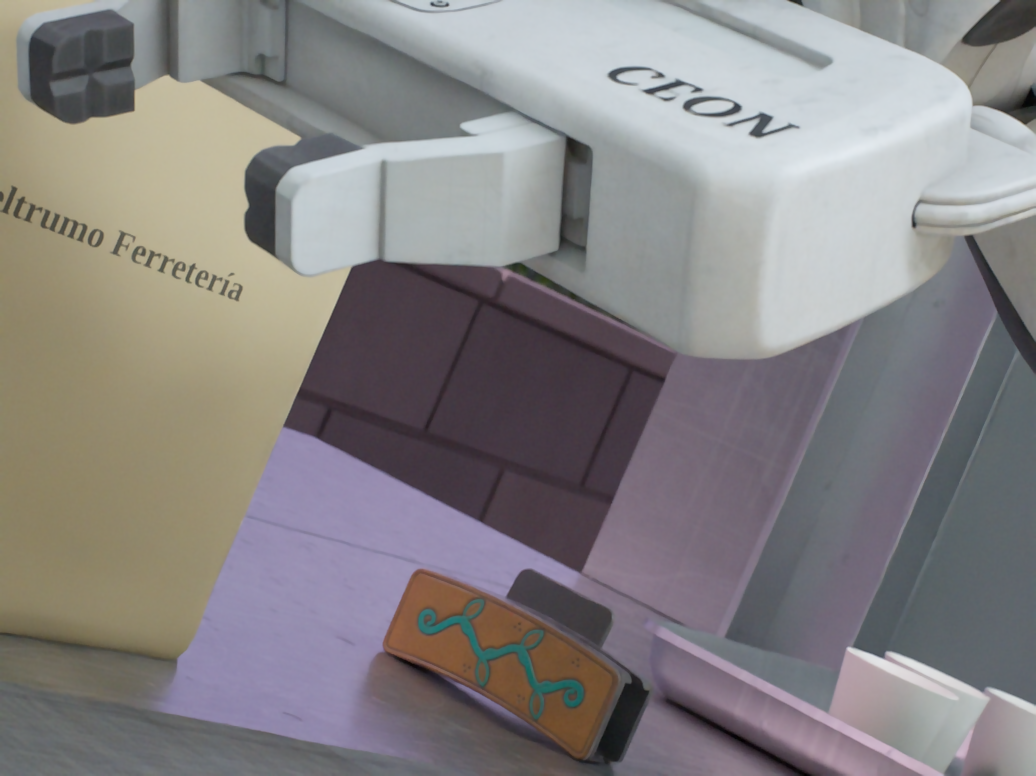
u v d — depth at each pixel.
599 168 0.393
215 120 0.607
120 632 0.649
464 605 0.841
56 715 0.546
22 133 0.553
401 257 0.399
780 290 0.385
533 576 0.859
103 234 0.588
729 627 1.426
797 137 0.384
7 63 0.541
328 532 1.131
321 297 0.668
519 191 0.399
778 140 0.382
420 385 3.455
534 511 3.795
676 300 0.386
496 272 3.462
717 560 1.439
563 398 3.750
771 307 0.385
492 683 0.829
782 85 0.407
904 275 0.410
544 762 0.775
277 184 0.386
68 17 0.446
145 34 0.464
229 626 0.769
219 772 0.562
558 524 3.862
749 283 0.381
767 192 0.375
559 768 0.776
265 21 0.469
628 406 3.900
